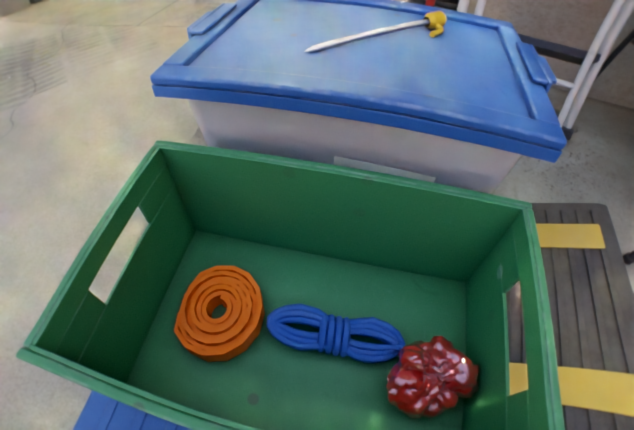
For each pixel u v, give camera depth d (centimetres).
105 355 29.9
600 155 86.3
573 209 62.9
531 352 23.1
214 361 36.1
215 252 44.7
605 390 41.5
